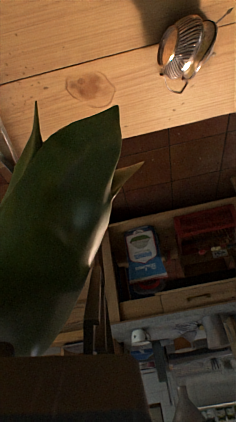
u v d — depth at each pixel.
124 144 1.577
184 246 2.179
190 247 2.164
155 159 1.708
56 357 0.064
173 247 2.277
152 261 1.774
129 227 1.931
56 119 0.434
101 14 0.327
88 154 0.118
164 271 1.756
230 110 0.463
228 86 0.426
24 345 0.129
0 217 0.123
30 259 0.119
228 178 1.957
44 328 0.132
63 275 0.127
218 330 1.433
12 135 0.447
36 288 0.122
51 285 0.125
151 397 3.421
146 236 1.879
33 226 0.117
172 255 2.402
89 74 0.383
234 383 3.343
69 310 0.144
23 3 0.308
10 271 0.119
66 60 0.364
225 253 2.081
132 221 1.873
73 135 0.116
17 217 0.118
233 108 0.461
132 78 0.396
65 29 0.335
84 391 0.052
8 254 0.119
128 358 0.064
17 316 0.123
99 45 0.354
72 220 0.122
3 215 0.121
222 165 1.835
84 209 0.126
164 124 0.469
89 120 0.114
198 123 1.524
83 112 0.430
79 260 0.130
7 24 0.323
